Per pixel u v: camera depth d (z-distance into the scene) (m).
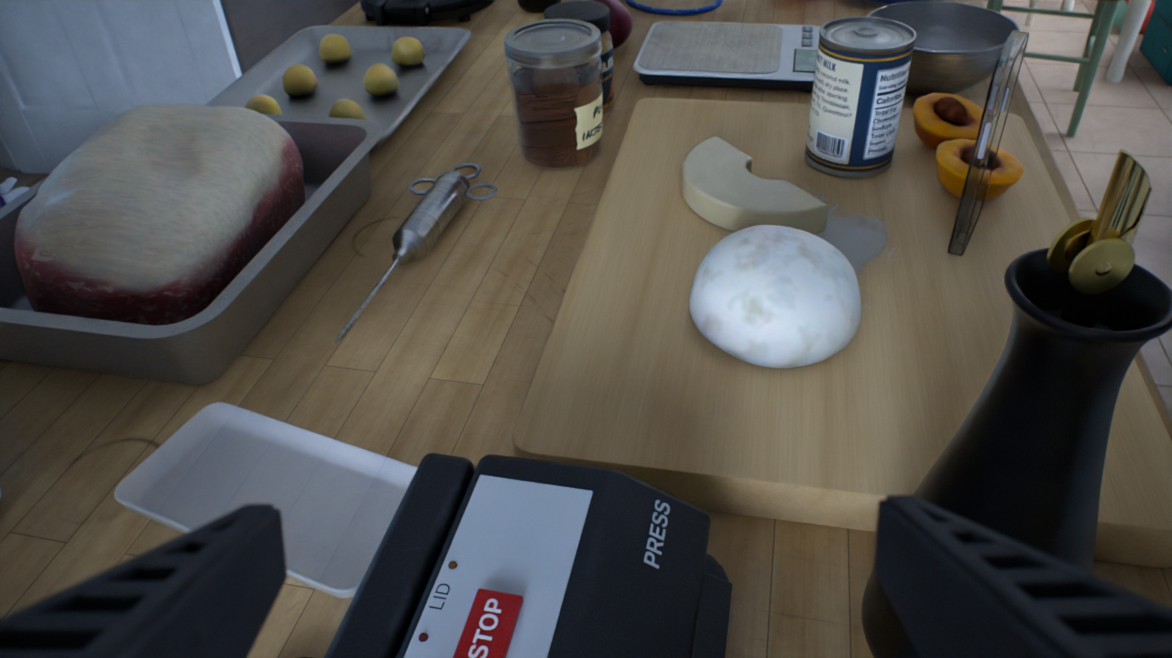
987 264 0.608
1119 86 3.052
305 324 0.642
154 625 0.084
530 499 0.392
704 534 0.399
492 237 0.728
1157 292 0.283
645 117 0.829
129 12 2.475
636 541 0.380
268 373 0.599
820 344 0.513
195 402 0.578
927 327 0.555
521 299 0.655
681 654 0.350
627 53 1.053
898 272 0.605
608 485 0.397
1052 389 0.290
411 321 0.639
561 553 0.367
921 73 0.867
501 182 0.805
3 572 0.473
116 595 0.089
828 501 0.458
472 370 0.591
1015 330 0.296
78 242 0.577
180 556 0.099
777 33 1.023
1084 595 0.090
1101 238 0.268
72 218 0.583
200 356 0.569
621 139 0.865
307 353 0.615
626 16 1.042
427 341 0.619
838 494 0.453
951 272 0.602
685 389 0.519
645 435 0.490
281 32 2.974
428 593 0.357
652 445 0.483
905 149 0.752
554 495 0.393
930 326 0.555
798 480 0.458
